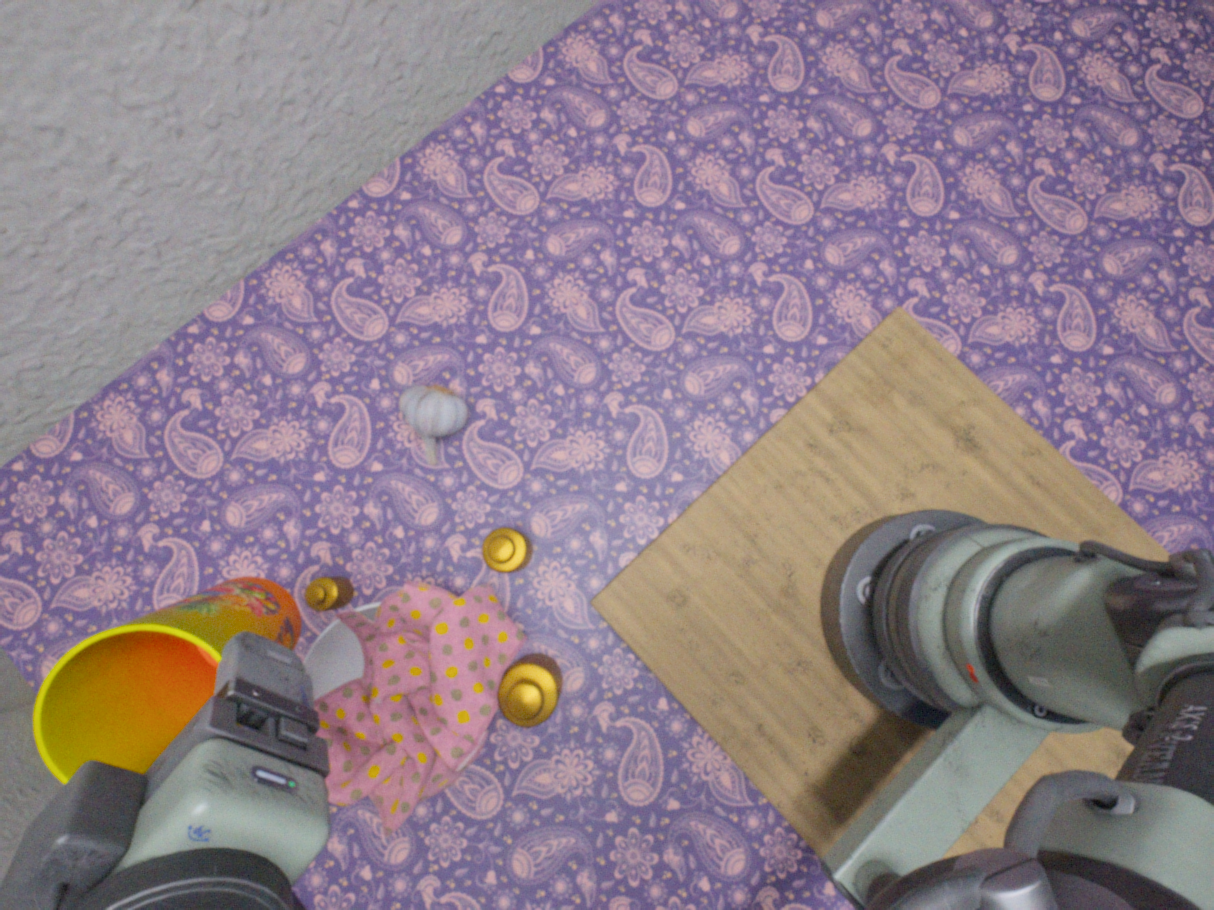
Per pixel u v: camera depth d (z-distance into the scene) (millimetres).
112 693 307
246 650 274
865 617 500
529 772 530
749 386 598
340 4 523
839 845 394
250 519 569
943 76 666
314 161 623
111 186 496
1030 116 657
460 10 616
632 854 518
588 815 524
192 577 559
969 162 646
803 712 529
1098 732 528
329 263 619
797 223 631
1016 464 572
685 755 533
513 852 518
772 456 572
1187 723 191
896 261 624
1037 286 620
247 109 532
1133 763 181
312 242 623
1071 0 686
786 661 537
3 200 448
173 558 562
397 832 520
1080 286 620
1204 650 231
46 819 202
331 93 579
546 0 690
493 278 617
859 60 669
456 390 594
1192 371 604
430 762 456
